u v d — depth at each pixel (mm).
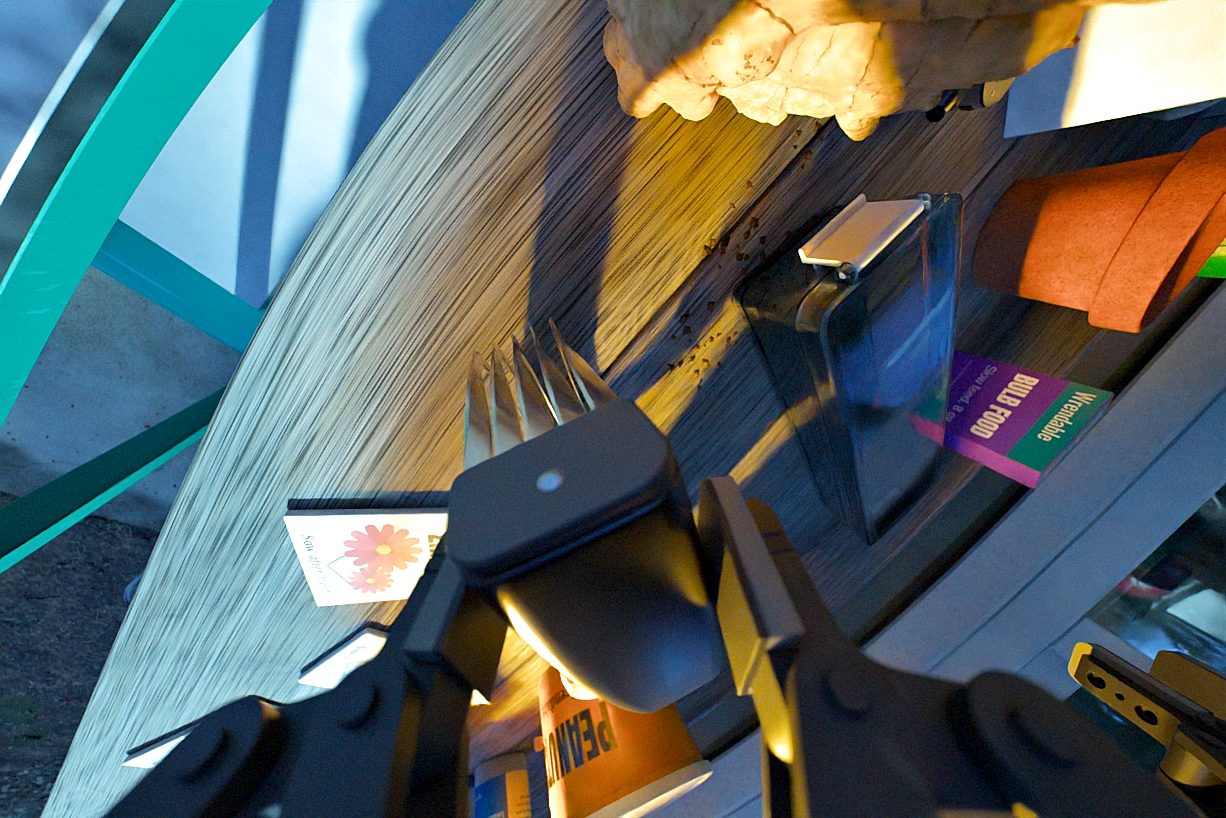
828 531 382
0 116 83
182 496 122
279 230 447
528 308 144
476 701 50
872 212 126
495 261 130
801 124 145
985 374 263
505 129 109
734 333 188
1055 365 294
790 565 52
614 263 148
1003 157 206
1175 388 245
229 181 398
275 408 123
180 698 170
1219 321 242
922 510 322
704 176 142
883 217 119
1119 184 165
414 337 132
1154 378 257
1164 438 238
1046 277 204
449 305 131
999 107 181
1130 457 248
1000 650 266
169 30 100
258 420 122
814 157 155
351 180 100
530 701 330
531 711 345
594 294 152
